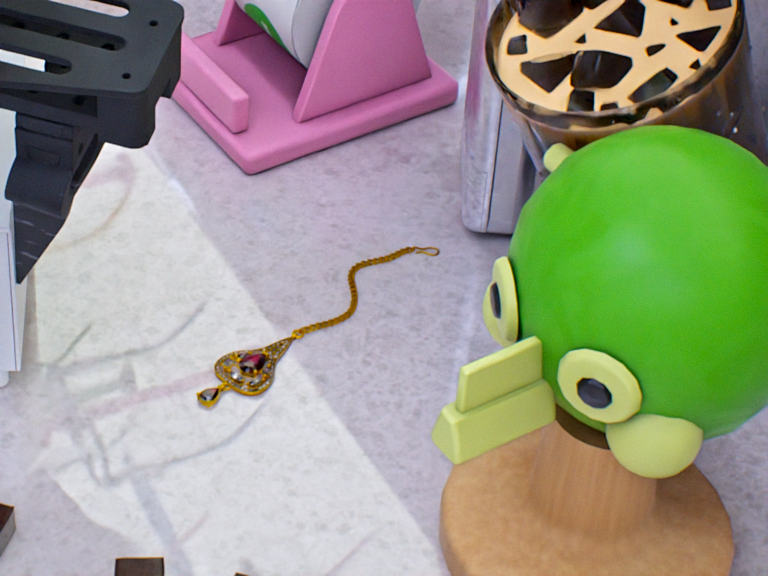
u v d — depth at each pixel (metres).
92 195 0.764
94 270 0.727
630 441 0.535
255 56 0.824
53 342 0.694
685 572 0.591
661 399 0.528
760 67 0.713
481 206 0.729
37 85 0.551
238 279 0.724
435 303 0.714
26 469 0.643
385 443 0.655
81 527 0.623
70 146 0.573
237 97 0.768
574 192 0.540
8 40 0.563
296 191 0.768
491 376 0.538
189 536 0.620
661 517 0.604
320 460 0.648
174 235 0.744
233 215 0.755
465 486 0.620
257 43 0.833
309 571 0.609
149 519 0.626
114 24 0.569
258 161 0.771
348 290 0.719
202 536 0.620
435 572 0.609
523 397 0.549
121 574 0.593
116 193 0.765
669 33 0.629
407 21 0.786
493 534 0.602
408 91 0.805
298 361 0.688
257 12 0.793
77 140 0.577
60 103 0.566
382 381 0.680
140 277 0.724
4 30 0.566
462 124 0.807
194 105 0.799
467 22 0.871
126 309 0.709
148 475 0.642
